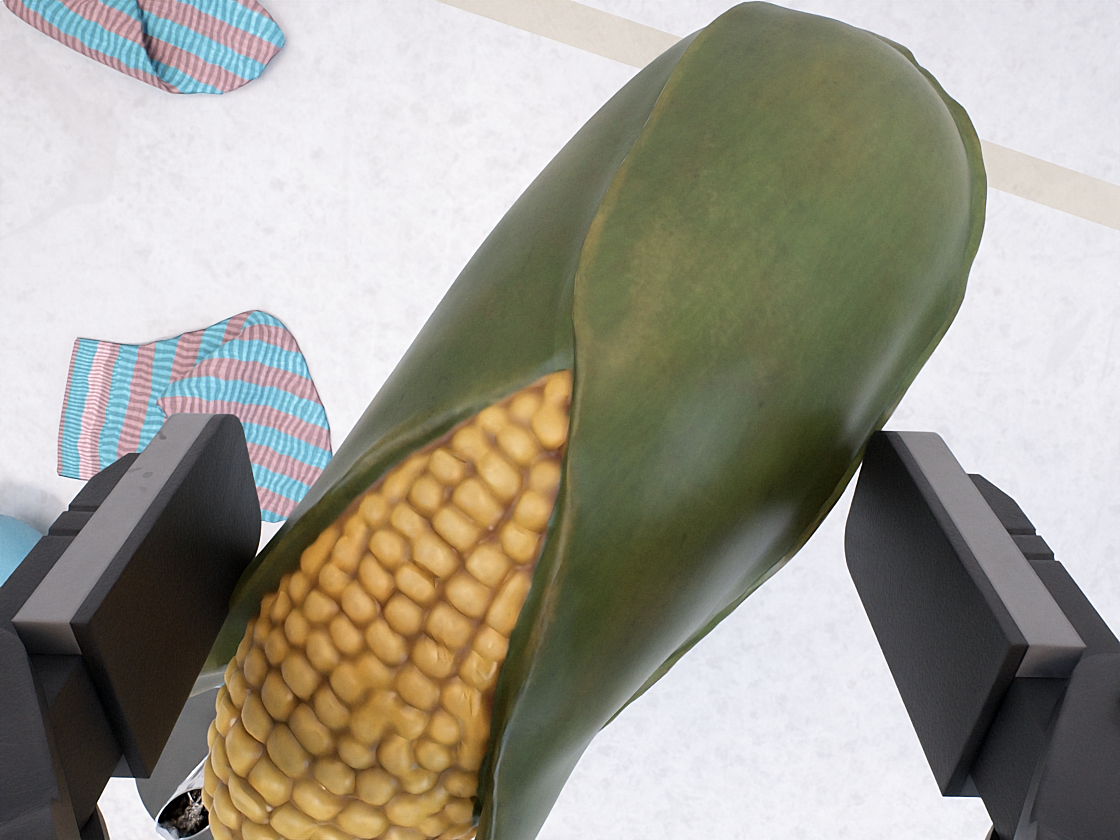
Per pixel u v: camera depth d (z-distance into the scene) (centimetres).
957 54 39.5
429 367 9.6
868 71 9.8
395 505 9.1
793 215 9.1
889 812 43.5
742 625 42.5
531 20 39.4
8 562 37.6
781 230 9.0
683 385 8.7
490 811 8.6
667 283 8.7
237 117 40.0
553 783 9.6
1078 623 7.9
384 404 9.8
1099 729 6.2
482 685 8.8
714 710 42.9
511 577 8.7
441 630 8.7
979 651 7.6
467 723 8.9
